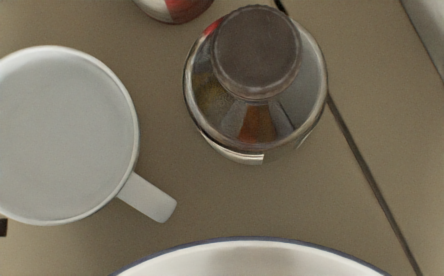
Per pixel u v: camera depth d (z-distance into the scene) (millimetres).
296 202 563
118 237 564
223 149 459
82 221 565
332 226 562
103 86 549
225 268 500
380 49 568
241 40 352
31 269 564
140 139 520
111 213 565
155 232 564
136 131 505
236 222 563
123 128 554
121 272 467
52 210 541
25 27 573
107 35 572
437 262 559
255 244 468
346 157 564
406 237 561
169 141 567
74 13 573
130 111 536
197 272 499
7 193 537
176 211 564
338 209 563
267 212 563
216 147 485
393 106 566
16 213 511
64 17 573
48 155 558
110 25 572
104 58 571
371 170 564
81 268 563
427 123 565
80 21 573
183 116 568
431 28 538
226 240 467
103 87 550
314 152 565
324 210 563
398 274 559
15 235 565
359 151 565
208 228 563
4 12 574
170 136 567
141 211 513
